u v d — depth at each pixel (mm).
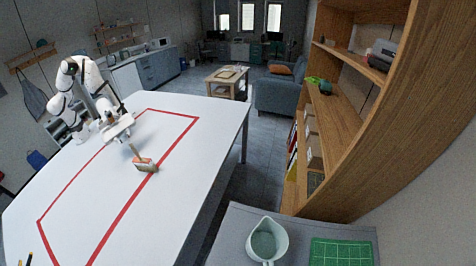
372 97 572
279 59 4765
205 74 3748
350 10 639
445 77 98
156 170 589
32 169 931
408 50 120
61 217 320
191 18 4037
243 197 1197
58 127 1319
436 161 185
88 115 1854
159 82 3042
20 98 693
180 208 466
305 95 1251
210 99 1098
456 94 95
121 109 686
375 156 266
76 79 1539
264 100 1882
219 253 350
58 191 405
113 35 1945
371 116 221
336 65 976
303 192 715
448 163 145
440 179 160
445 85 104
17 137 705
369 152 267
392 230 273
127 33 2229
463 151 106
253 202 1159
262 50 4364
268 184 1294
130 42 2394
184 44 4203
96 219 370
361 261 273
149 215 431
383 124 215
